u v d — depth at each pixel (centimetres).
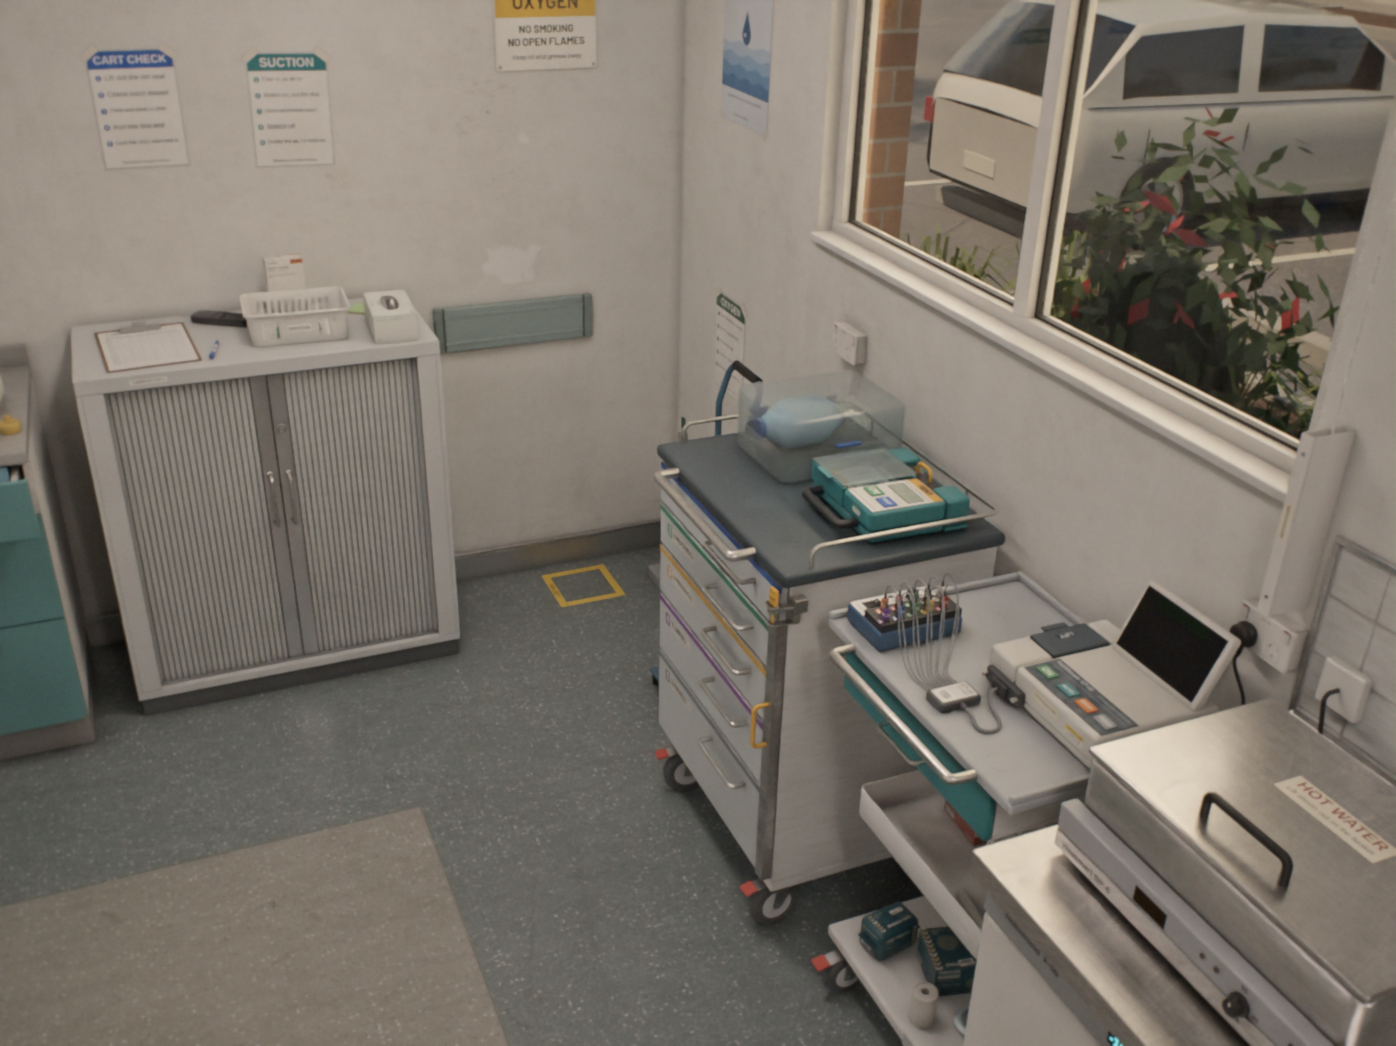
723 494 284.4
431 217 385.0
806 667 268.4
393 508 374.1
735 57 361.1
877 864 324.2
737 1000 285.3
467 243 392.7
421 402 360.7
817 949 298.9
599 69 385.6
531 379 420.2
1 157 335.2
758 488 287.4
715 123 380.4
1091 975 174.6
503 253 398.4
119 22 332.5
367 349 348.3
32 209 343.1
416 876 316.5
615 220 407.9
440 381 360.3
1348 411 194.2
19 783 343.2
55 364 361.9
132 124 343.5
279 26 347.3
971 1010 209.7
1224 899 167.7
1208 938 168.7
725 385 356.3
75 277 354.3
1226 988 165.6
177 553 354.8
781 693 268.3
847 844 296.9
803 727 275.4
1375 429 190.3
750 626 272.3
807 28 322.5
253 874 315.7
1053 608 258.2
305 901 308.2
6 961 289.9
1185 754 187.7
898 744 237.4
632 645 408.8
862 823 295.8
